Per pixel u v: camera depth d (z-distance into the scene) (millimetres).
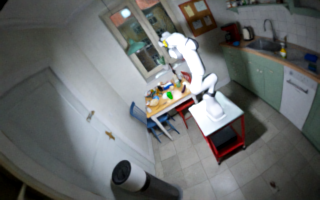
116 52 1730
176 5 1444
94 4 1189
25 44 533
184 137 2059
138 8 1558
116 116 1702
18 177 209
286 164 893
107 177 950
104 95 1666
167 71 2069
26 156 379
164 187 1154
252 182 1033
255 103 1710
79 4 1057
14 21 321
